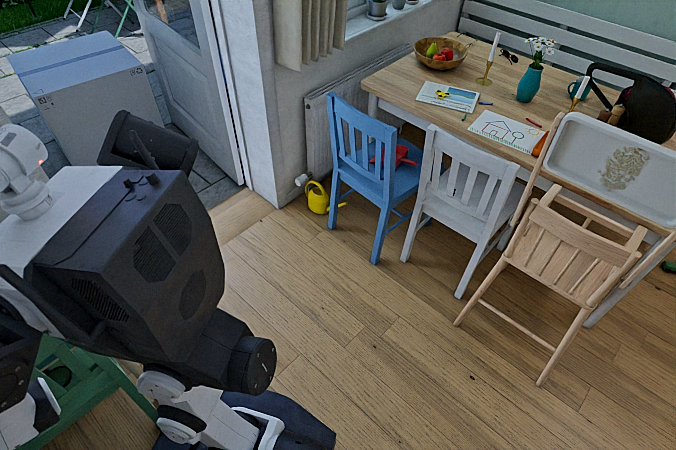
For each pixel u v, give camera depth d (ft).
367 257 7.620
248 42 5.992
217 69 6.828
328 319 6.754
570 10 8.211
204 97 7.785
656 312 6.971
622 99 6.193
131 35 13.513
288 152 7.715
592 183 3.904
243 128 7.519
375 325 6.700
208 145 8.975
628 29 7.579
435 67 7.168
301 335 6.555
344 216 8.294
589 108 6.652
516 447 5.537
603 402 5.956
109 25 13.963
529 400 5.954
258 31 5.762
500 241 7.662
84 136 8.270
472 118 6.385
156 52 8.661
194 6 6.227
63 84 7.611
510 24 8.949
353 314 6.825
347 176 6.886
